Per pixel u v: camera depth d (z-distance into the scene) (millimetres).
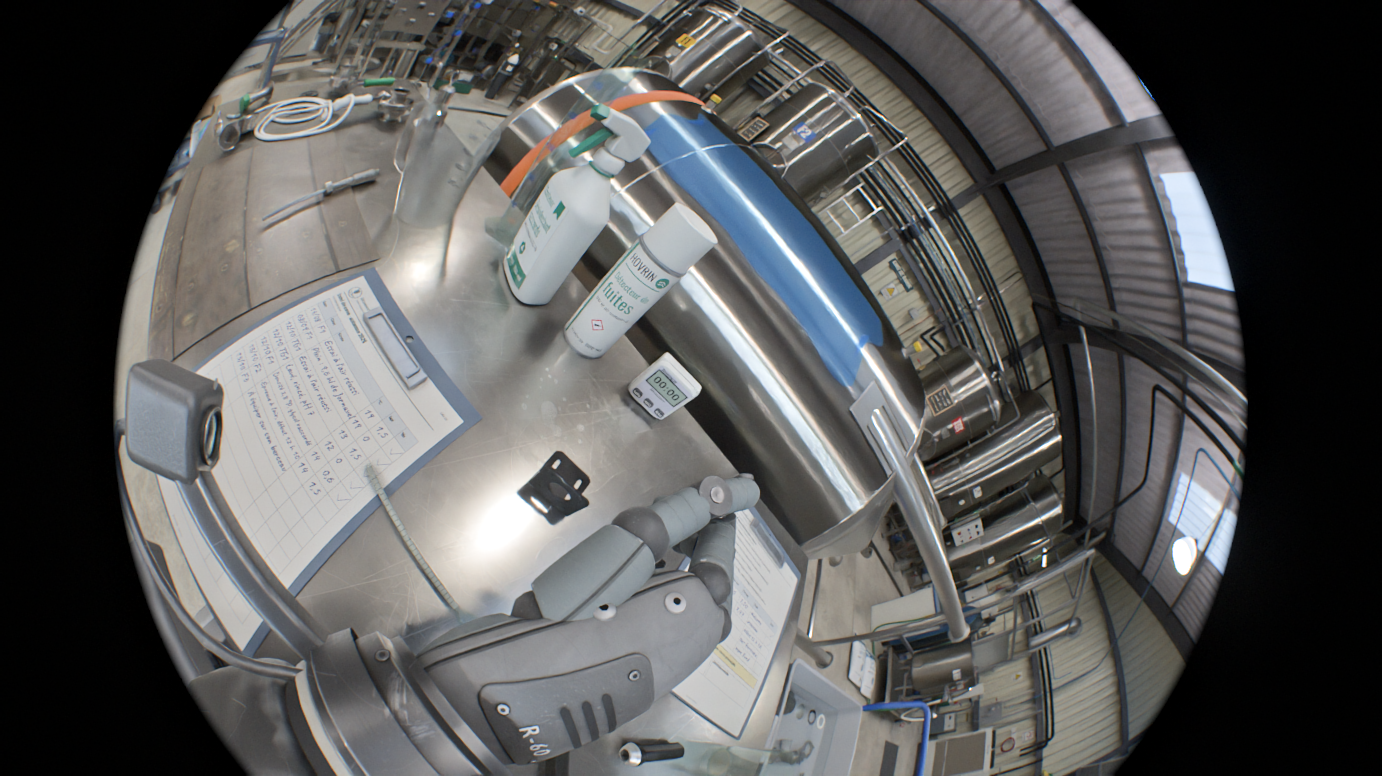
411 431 213
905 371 745
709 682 287
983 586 3877
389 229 253
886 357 701
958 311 3116
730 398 647
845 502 684
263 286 113
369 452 178
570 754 159
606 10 2472
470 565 206
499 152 540
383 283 231
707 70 2122
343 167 199
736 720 274
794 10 1884
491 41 1900
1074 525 3013
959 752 1627
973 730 1975
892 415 680
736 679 311
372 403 193
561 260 333
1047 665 1702
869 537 1068
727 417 660
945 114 1961
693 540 140
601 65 3177
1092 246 1168
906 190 2867
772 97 2164
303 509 117
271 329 121
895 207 2904
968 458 3148
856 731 557
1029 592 3216
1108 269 1113
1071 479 2978
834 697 620
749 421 656
